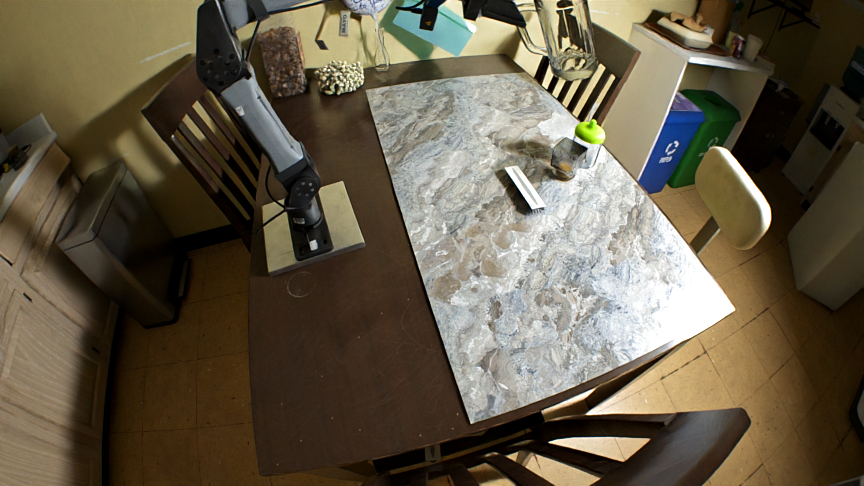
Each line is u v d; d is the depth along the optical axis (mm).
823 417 944
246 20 358
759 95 1425
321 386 497
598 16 1300
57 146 880
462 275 631
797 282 1441
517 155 859
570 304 592
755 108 1523
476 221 714
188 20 864
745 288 1473
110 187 980
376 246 675
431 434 457
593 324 565
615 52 923
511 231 698
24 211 679
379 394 494
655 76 1343
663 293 601
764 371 1166
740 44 1158
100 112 926
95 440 789
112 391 1066
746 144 1749
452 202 748
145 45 850
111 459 869
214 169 903
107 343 1064
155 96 677
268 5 360
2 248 559
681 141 1594
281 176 554
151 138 1113
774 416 1017
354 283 620
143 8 753
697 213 1828
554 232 698
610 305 588
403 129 928
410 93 1065
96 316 1036
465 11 470
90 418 813
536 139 908
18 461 390
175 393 1120
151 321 1263
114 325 1165
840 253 1106
